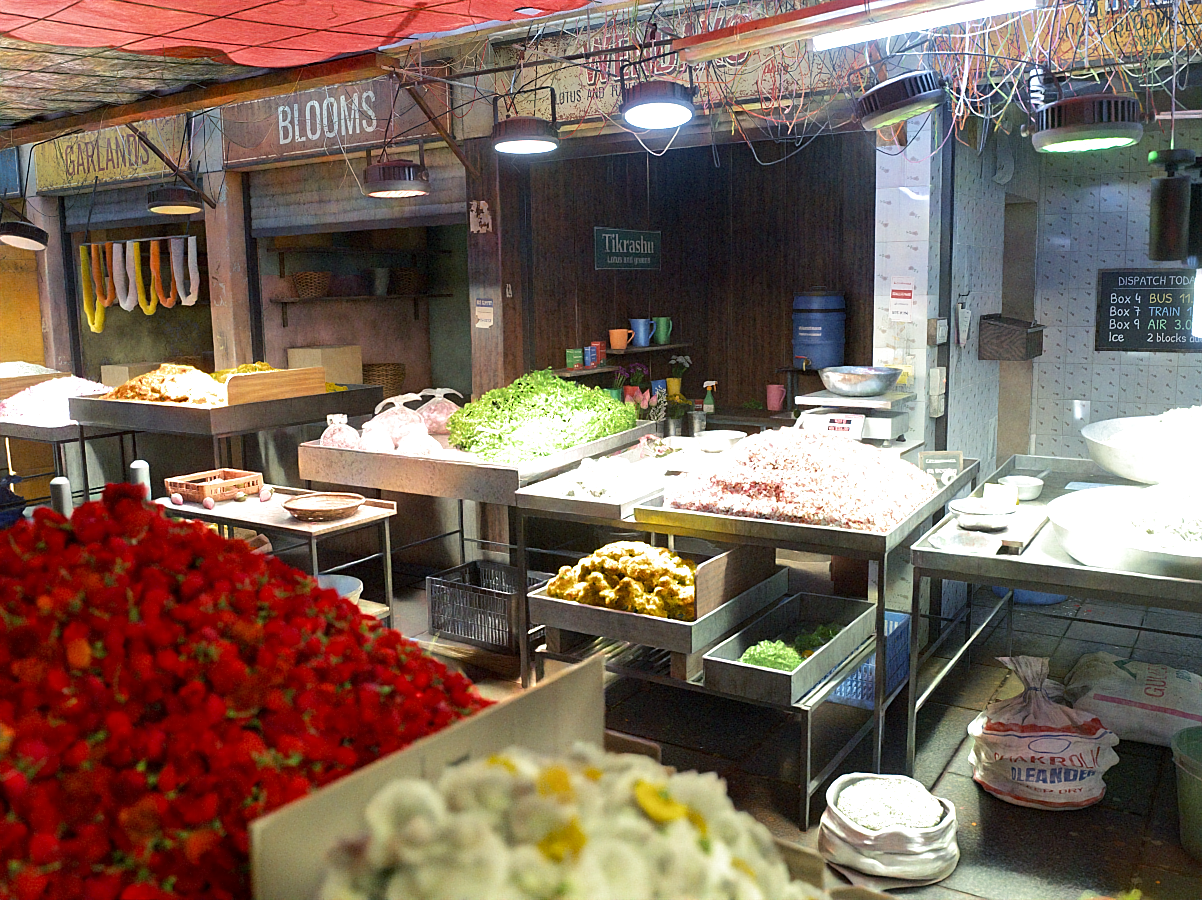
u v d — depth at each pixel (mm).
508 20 4314
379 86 5743
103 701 1029
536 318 5789
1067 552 3101
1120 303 6017
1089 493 3428
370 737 1156
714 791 846
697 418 6801
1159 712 3539
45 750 943
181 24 3776
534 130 3848
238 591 1231
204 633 1110
